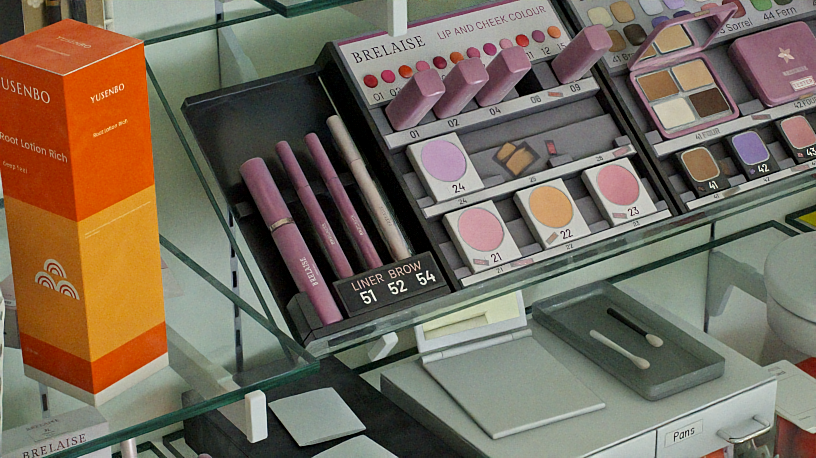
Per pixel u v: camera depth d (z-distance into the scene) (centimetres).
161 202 134.1
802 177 139.3
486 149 130.1
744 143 137.1
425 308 123.0
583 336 145.3
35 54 96.7
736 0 143.4
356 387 139.1
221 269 139.3
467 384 138.5
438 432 136.0
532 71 133.6
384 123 126.9
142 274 103.0
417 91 123.2
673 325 146.7
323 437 132.5
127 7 126.7
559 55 133.1
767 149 137.4
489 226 125.6
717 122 137.2
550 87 133.4
